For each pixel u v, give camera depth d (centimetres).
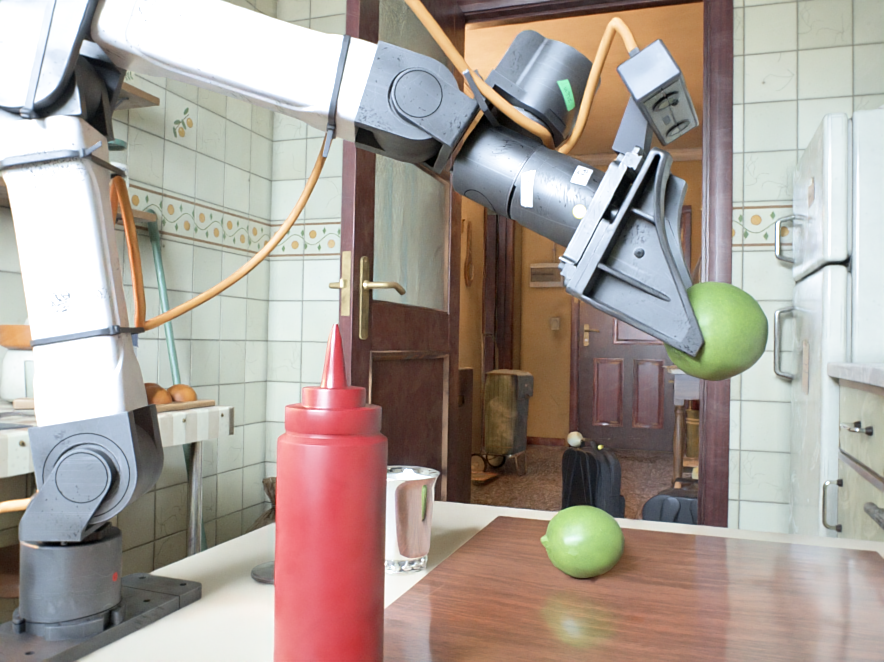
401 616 53.6
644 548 72.9
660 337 44.3
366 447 34.9
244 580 61.1
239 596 57.3
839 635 51.0
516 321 655.5
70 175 46.8
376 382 186.7
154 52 47.7
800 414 192.3
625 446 638.4
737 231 220.3
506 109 48.3
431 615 53.9
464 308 507.3
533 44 51.2
